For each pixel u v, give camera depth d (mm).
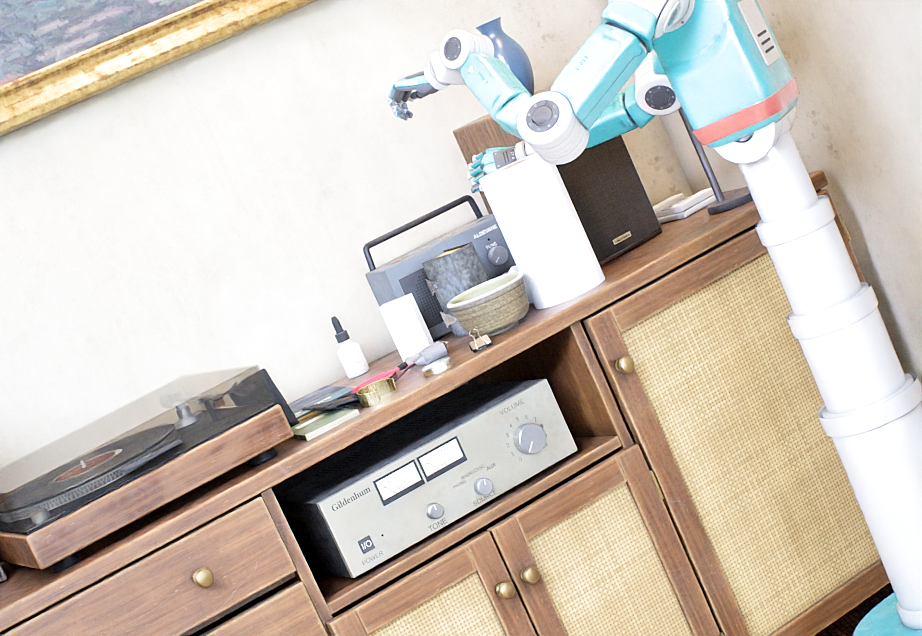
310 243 3299
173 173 3199
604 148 3245
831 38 3114
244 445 2741
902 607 2847
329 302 3306
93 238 3128
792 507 3125
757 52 2673
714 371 3076
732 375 3091
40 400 3068
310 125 3316
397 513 2848
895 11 2954
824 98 3198
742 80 2659
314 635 2733
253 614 2695
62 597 2575
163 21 3178
